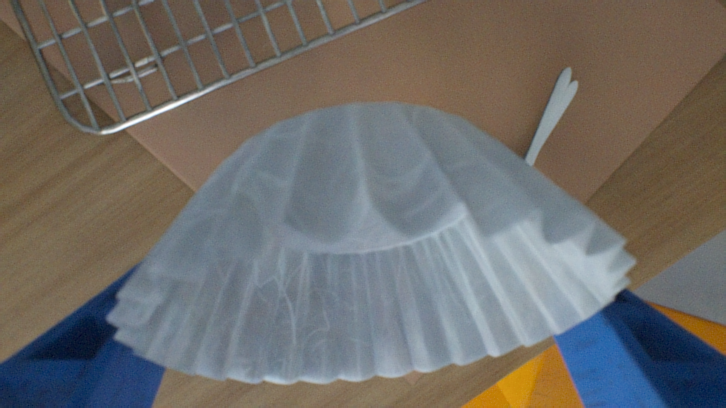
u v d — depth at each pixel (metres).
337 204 0.059
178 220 0.074
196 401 0.252
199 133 0.241
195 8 0.219
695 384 0.080
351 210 0.055
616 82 0.239
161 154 0.242
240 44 0.238
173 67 0.239
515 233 0.104
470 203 0.060
